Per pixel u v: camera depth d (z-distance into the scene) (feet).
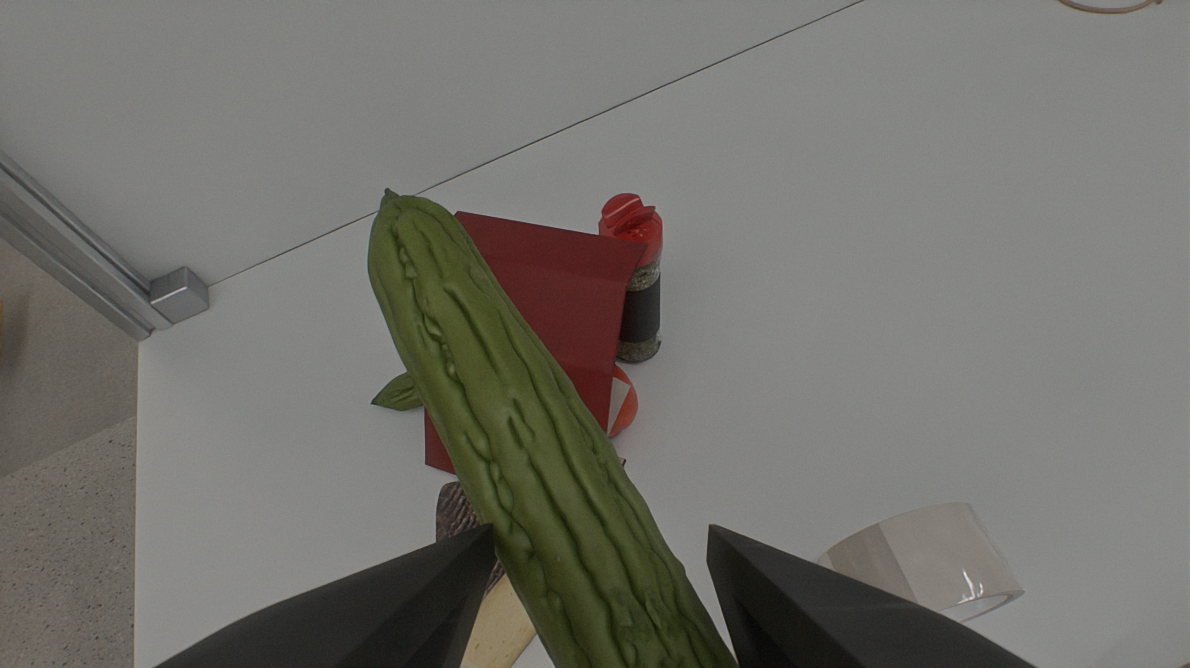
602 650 0.383
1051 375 1.480
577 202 2.134
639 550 0.419
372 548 1.506
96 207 1.853
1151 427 1.368
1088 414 1.409
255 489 1.661
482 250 1.364
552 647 0.411
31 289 7.166
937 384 1.516
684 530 1.408
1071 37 2.232
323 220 2.219
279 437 1.750
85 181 1.791
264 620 0.265
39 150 1.686
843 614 0.281
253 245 2.166
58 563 4.913
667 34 2.309
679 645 0.381
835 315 1.685
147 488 1.721
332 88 1.920
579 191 2.167
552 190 2.194
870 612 0.282
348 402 1.784
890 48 2.368
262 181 2.024
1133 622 1.159
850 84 2.275
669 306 1.798
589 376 1.304
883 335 1.623
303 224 2.195
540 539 0.425
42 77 1.578
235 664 0.226
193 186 1.938
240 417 1.817
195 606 1.491
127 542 4.924
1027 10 2.373
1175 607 1.162
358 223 2.266
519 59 2.124
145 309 2.013
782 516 1.390
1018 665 0.228
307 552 1.527
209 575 1.533
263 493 1.649
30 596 4.777
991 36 2.311
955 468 1.388
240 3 1.661
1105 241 1.682
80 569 4.847
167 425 1.845
